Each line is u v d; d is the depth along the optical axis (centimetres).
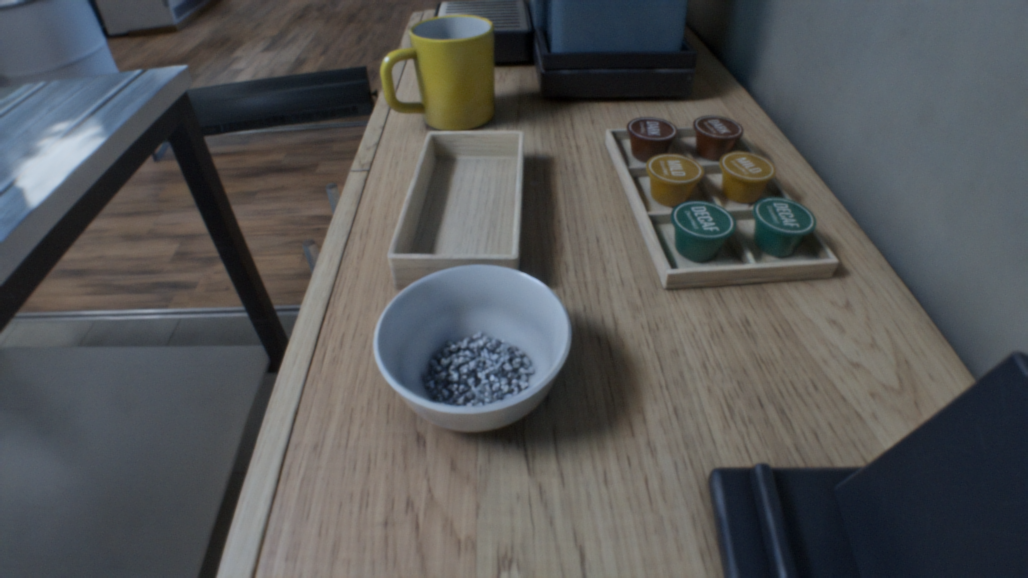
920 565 18.1
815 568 21.0
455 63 48.1
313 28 363.3
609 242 40.0
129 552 82.3
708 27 73.3
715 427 28.2
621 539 23.9
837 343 32.2
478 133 46.9
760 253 37.9
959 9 30.3
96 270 173.1
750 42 60.8
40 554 80.8
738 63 64.6
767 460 26.6
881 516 20.5
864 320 33.6
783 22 52.9
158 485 91.9
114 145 61.1
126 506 88.5
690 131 50.3
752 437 27.6
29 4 186.1
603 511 24.9
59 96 71.2
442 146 47.8
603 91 56.7
